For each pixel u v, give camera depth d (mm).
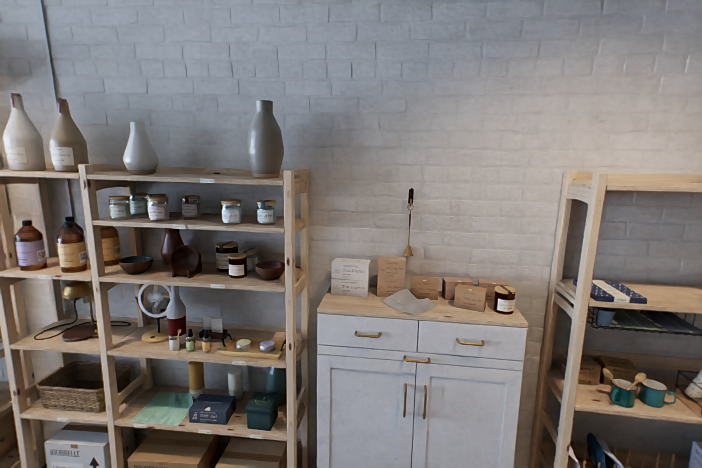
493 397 1615
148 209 1698
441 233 1825
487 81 1675
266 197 1893
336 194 1849
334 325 1632
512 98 1676
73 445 1963
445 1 1635
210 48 1785
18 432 1949
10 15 1867
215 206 1934
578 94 1645
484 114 1702
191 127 1870
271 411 1808
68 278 1750
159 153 1912
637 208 1702
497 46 1643
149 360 2116
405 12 1659
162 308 1906
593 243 1453
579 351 1539
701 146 1628
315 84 1760
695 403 1617
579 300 1505
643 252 1734
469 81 1682
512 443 1639
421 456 1703
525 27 1618
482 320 1551
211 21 1762
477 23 1635
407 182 1798
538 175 1722
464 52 1661
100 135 1930
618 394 1591
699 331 1511
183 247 1790
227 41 1771
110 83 1873
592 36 1598
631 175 1670
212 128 1858
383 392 1671
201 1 1751
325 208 1866
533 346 1877
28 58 1899
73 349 1821
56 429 2317
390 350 1627
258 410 1800
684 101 1604
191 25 1777
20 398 1925
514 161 1723
